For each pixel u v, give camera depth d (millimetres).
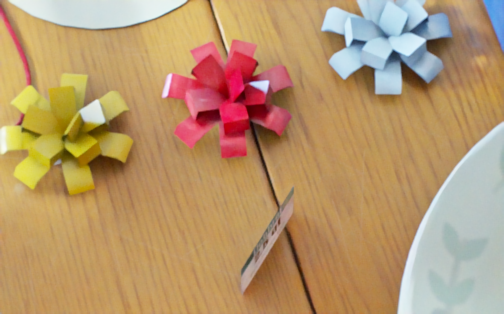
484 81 718
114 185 696
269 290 672
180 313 668
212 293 672
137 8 736
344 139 705
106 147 694
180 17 735
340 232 684
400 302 637
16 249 682
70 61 725
